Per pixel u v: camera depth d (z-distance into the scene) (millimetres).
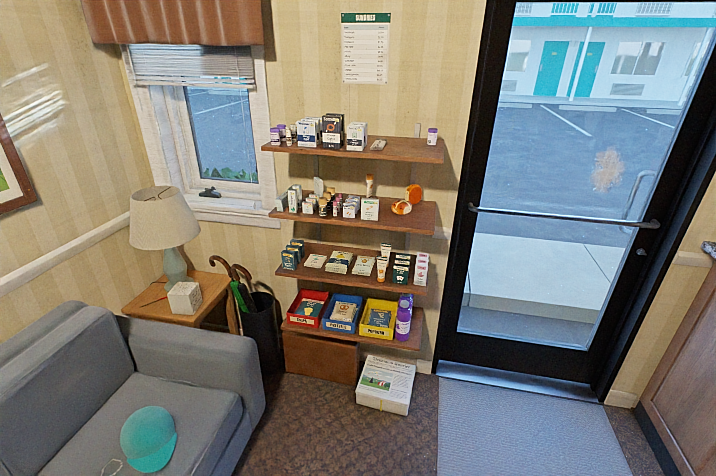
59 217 1547
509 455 1793
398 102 1570
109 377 1527
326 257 1836
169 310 1886
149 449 1314
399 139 1573
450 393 2106
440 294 1970
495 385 2168
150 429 1333
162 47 1617
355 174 1759
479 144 1682
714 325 1524
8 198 1339
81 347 1382
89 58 1602
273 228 1998
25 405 1202
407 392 1980
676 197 1594
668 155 1551
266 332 2070
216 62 1604
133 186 1916
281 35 1545
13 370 1208
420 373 2240
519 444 1845
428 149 1429
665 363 1790
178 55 1615
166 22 1449
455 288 2059
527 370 2217
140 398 1559
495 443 1847
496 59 1516
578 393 2121
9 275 1377
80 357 1383
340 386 2146
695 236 1570
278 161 1811
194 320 1824
